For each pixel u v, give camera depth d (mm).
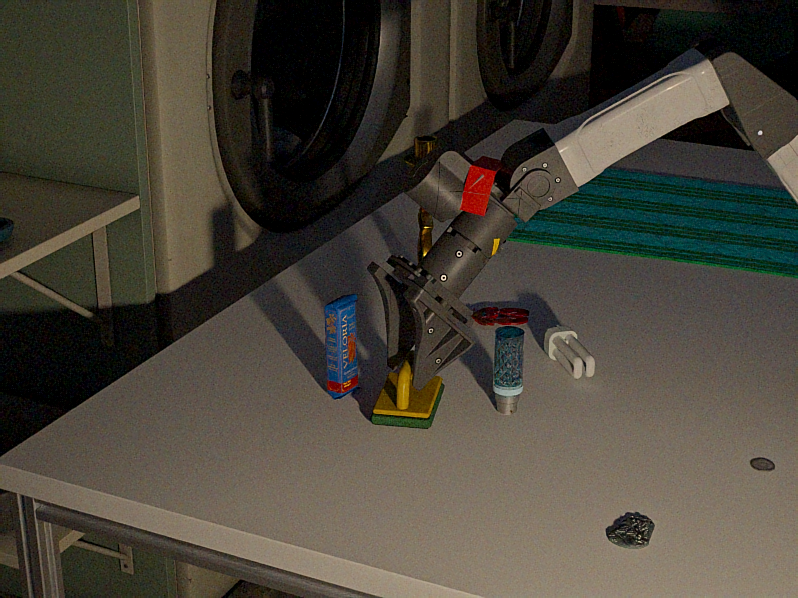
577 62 3399
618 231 2106
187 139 1963
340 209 2445
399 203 2230
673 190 2279
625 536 1347
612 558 1322
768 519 1384
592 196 2250
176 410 1591
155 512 1403
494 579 1290
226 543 1376
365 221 2154
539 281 1939
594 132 1509
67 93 1897
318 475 1460
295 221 2277
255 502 1411
